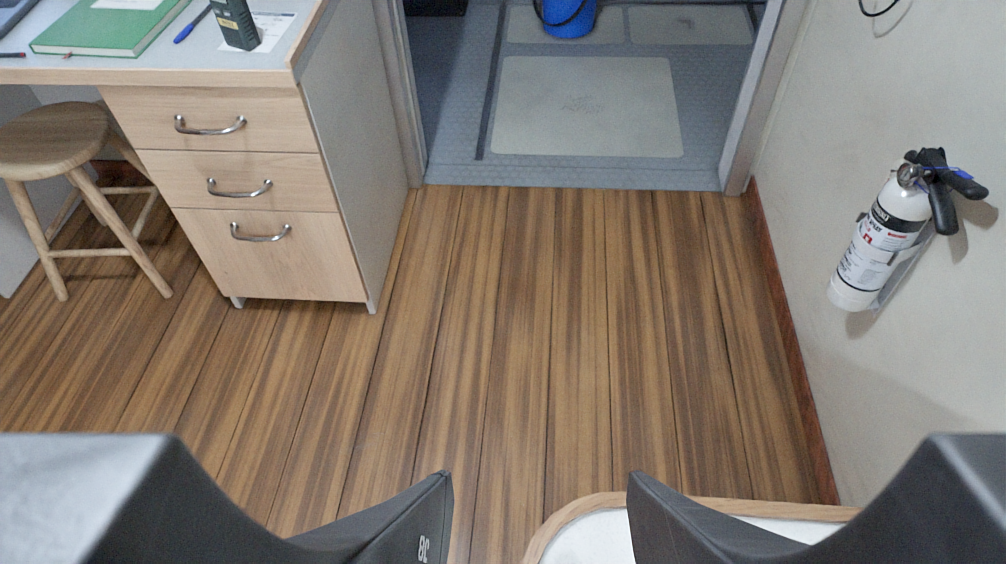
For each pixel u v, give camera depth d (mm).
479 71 2456
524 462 1424
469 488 1390
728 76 2365
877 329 1153
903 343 1067
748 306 1677
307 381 1584
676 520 102
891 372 1101
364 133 1546
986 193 819
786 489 1360
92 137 1524
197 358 1642
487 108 2294
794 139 1595
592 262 1799
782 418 1467
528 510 1354
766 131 1782
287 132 1227
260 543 56
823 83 1433
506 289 1748
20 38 1235
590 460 1420
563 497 1369
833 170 1363
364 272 1592
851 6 1309
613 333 1639
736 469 1393
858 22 1276
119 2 1269
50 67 1148
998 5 868
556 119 2235
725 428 1457
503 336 1647
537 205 1959
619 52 2503
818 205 1433
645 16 2672
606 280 1762
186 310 1747
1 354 1676
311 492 1399
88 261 1883
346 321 1700
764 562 69
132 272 1847
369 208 1613
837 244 1330
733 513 596
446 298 1737
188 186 1365
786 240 1622
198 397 1567
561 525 594
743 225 1868
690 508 106
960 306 922
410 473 1418
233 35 1149
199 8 1284
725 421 1468
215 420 1524
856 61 1277
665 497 115
